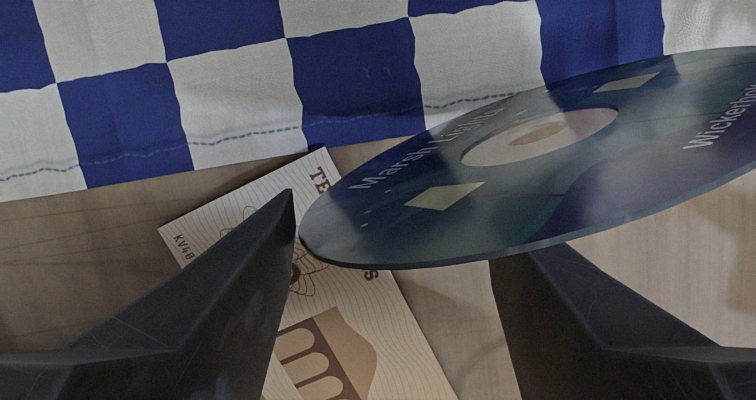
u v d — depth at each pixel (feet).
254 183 0.649
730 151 0.270
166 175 0.655
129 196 0.663
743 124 0.296
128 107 0.630
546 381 0.307
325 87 0.623
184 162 0.648
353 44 0.610
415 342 0.710
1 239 0.680
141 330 0.252
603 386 0.242
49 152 0.645
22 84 0.622
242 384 0.318
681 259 0.683
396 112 0.631
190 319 0.260
